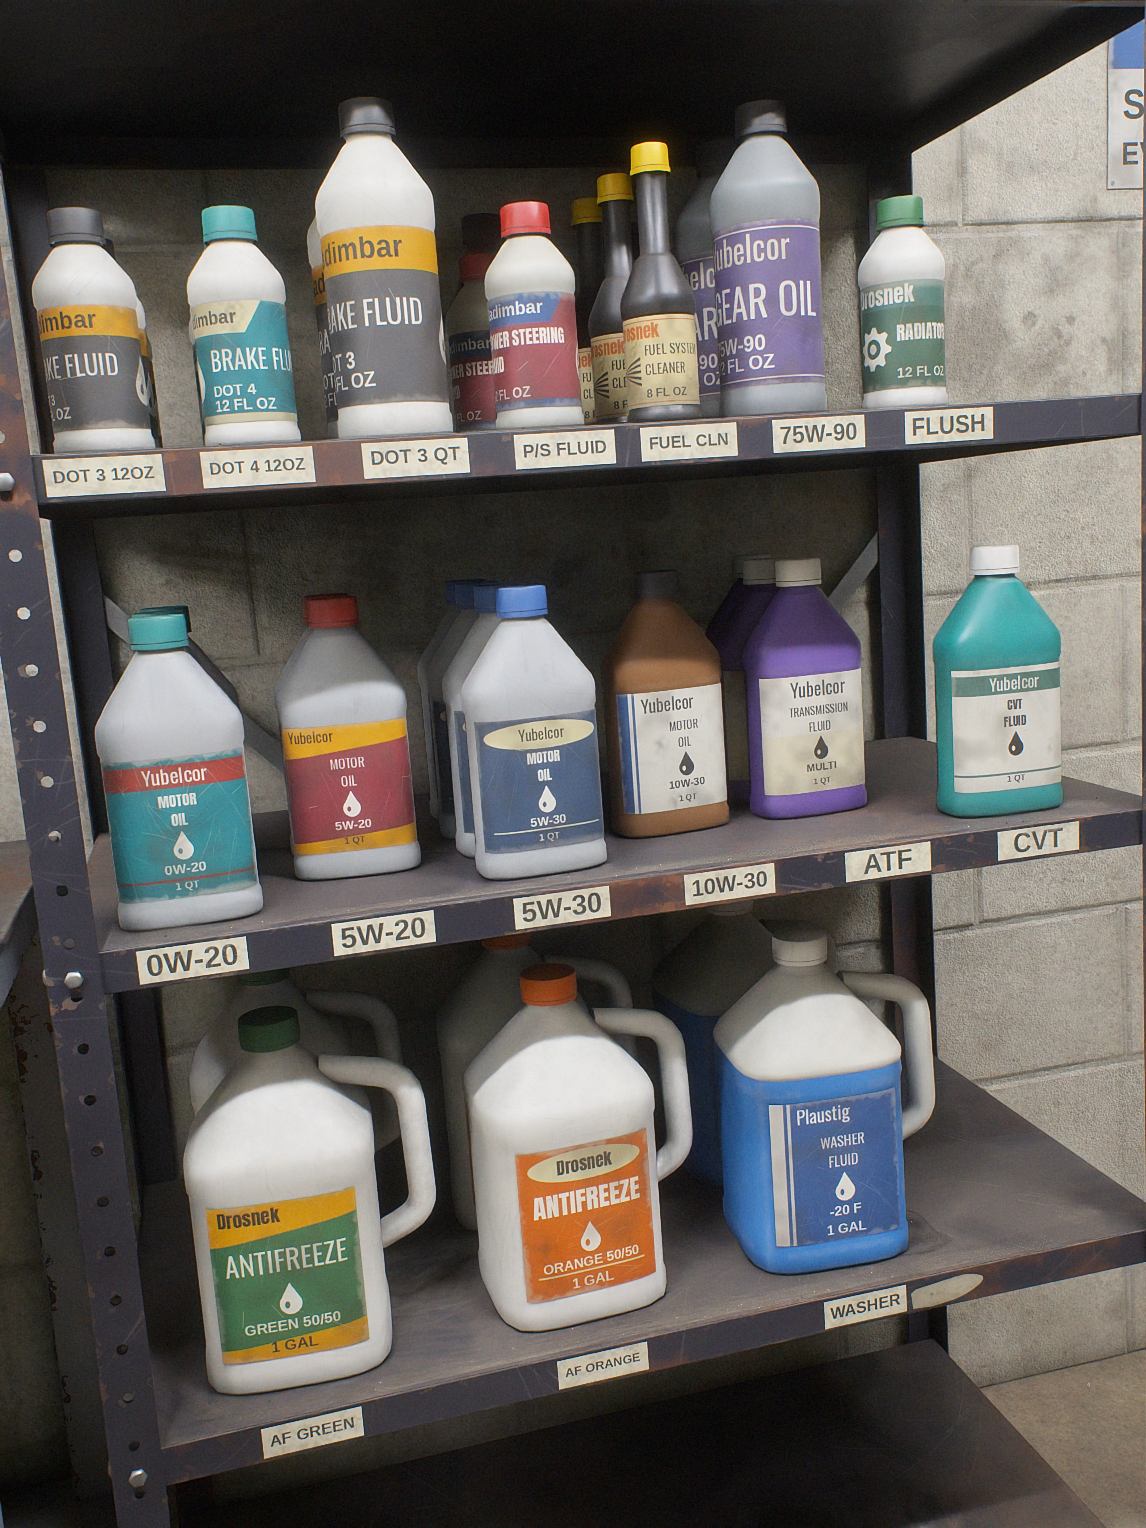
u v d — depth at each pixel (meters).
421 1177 1.145
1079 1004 1.748
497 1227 1.143
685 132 1.430
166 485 0.939
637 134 1.423
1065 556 1.653
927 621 1.620
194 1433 1.046
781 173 1.056
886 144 1.501
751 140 1.075
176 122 1.280
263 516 1.414
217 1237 1.064
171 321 1.366
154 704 0.990
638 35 1.137
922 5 1.122
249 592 1.421
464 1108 1.290
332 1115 1.087
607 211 1.129
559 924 1.055
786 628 1.201
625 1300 1.154
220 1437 1.044
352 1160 1.076
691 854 1.123
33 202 1.304
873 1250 1.203
